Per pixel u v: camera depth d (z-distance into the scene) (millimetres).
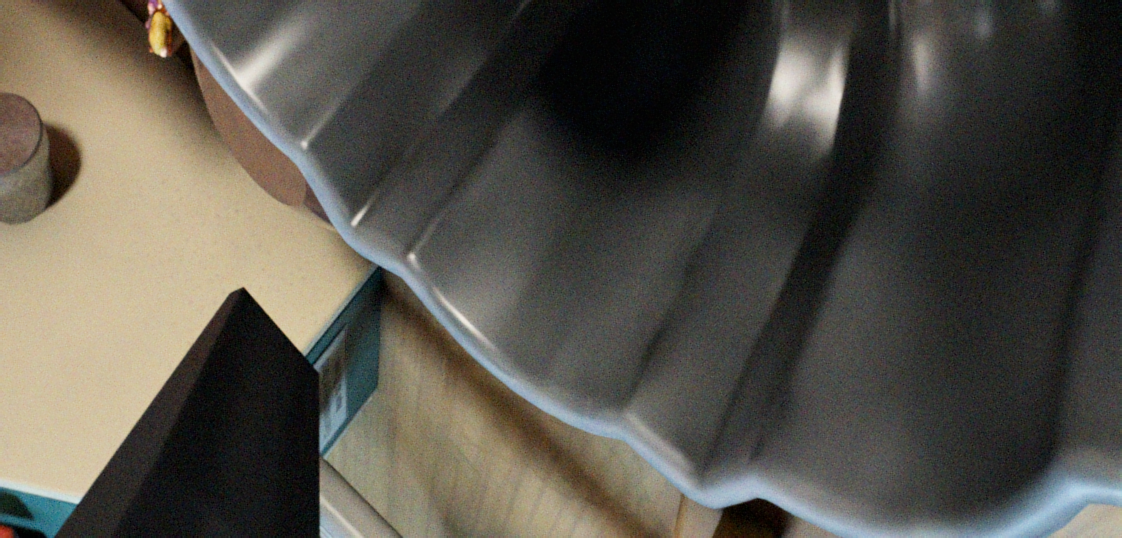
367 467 672
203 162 466
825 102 227
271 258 453
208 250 449
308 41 238
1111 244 146
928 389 174
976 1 200
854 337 188
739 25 238
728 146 232
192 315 435
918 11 206
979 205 190
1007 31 196
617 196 239
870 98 216
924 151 203
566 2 252
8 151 412
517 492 531
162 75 481
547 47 249
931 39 205
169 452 69
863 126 216
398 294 484
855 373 184
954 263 186
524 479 515
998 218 185
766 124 227
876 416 177
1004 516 144
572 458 465
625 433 203
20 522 428
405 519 685
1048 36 188
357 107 235
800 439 181
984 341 170
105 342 422
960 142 199
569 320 226
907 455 169
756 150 226
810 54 227
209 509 71
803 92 227
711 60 243
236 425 75
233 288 444
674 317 211
